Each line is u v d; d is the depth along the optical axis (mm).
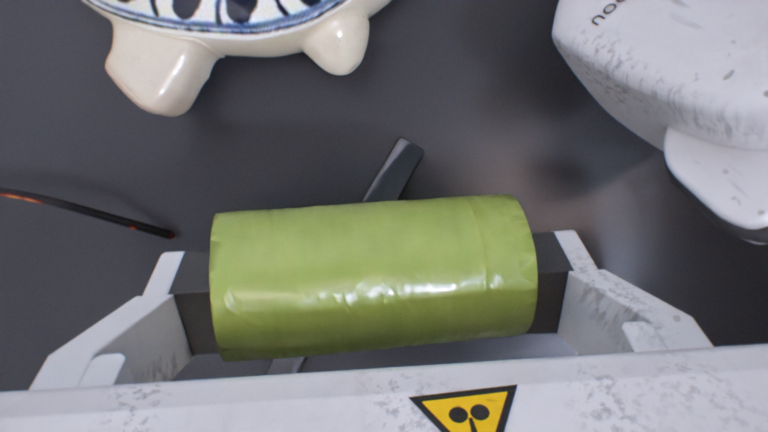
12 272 213
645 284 197
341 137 200
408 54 196
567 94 194
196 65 176
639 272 197
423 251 109
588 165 195
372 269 107
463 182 199
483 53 195
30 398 84
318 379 86
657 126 126
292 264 105
